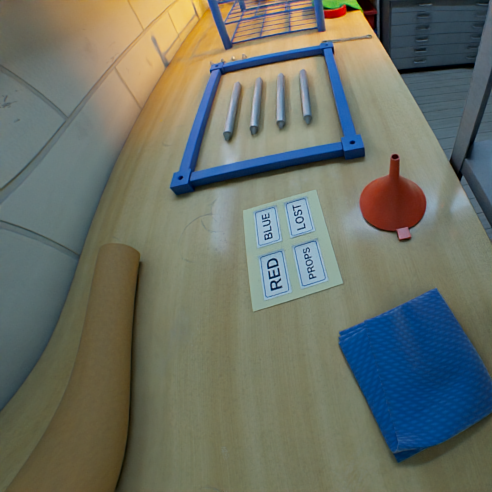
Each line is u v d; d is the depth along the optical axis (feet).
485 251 1.102
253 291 1.005
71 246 1.034
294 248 1.108
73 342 0.833
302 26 2.502
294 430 0.742
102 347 0.701
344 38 2.253
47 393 0.733
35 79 0.956
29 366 0.780
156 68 2.018
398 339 0.879
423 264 1.073
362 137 1.502
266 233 1.151
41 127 0.954
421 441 0.670
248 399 0.789
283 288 1.012
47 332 0.843
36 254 0.863
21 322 0.782
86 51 1.226
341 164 1.385
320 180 1.325
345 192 1.281
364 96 1.735
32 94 0.937
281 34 2.377
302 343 0.902
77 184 1.127
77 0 1.194
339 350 0.891
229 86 1.868
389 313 0.929
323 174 1.347
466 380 0.768
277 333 0.920
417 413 0.757
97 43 1.309
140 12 1.752
